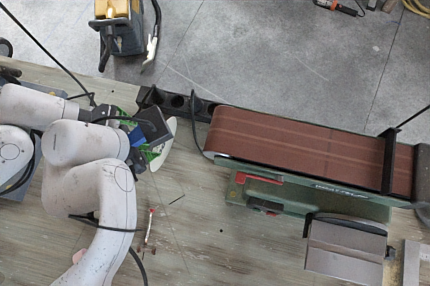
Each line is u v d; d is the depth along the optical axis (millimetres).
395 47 1960
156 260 788
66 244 798
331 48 1956
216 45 1960
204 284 772
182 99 892
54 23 2003
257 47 1956
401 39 1978
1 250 793
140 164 631
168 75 1896
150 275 777
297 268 783
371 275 663
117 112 906
